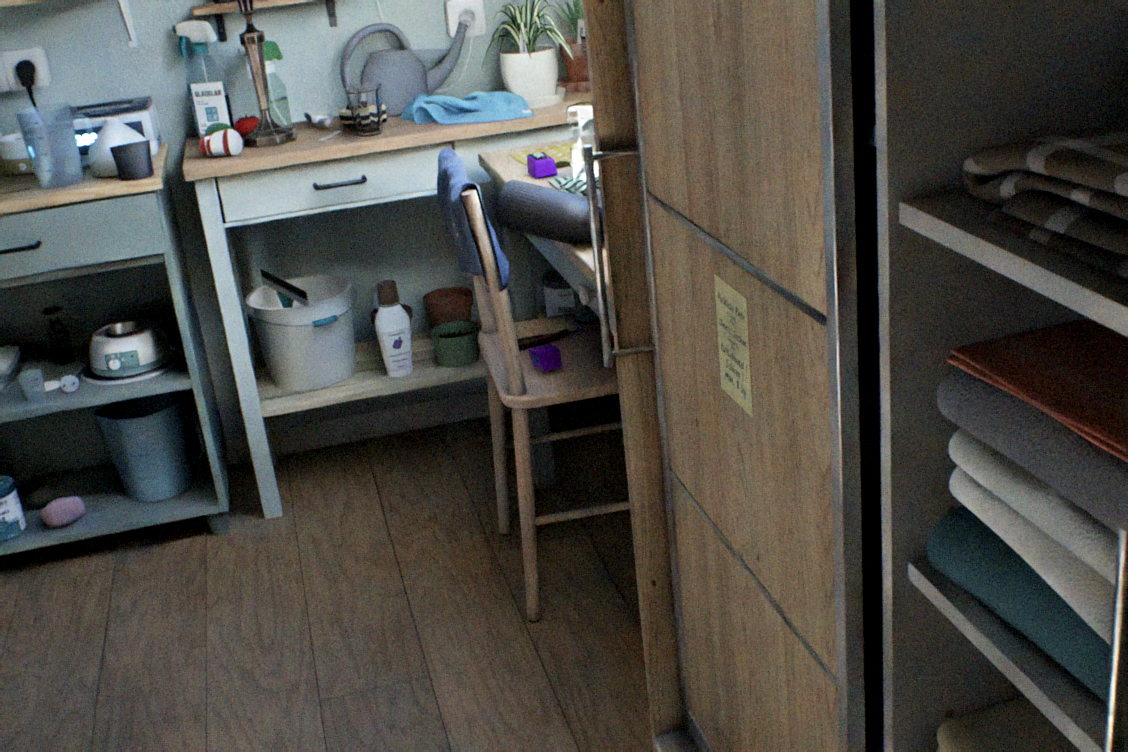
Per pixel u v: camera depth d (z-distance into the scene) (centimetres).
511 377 225.2
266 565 272.4
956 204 104.9
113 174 260.0
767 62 118.4
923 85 104.6
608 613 243.1
